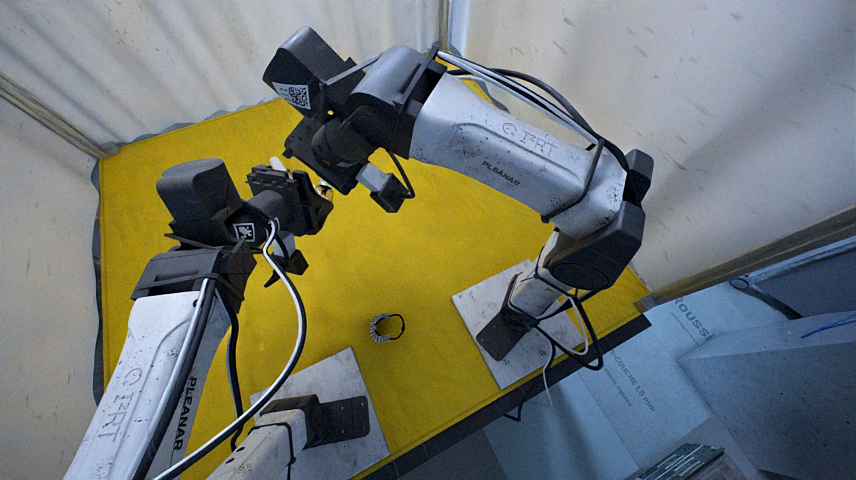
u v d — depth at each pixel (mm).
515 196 281
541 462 1231
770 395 1066
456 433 591
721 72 438
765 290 1451
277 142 913
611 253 259
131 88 820
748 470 1225
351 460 557
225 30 807
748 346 1137
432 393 619
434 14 1012
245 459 341
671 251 629
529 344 645
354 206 815
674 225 611
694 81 472
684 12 461
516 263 743
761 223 468
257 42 847
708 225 544
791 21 360
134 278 726
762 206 460
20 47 664
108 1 666
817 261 1218
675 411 1315
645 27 518
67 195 745
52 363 572
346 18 911
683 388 1354
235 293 314
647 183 261
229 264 306
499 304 683
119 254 754
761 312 1501
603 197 242
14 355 523
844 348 835
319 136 352
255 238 380
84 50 716
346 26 931
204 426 594
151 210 809
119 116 861
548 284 394
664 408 1320
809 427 989
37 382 539
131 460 205
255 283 721
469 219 797
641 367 1391
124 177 857
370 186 413
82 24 689
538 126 840
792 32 362
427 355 651
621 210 239
